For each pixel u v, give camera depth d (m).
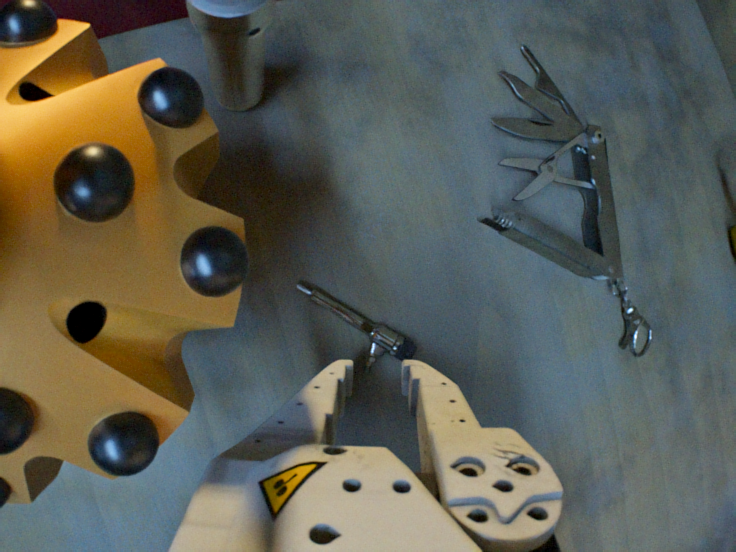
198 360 0.161
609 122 0.212
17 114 0.059
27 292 0.057
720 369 0.222
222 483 0.080
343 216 0.177
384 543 0.060
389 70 0.185
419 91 0.188
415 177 0.185
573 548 0.193
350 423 0.172
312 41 0.178
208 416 0.160
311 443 0.100
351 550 0.059
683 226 0.220
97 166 0.059
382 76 0.185
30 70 0.065
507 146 0.196
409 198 0.184
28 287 0.057
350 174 0.179
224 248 0.075
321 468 0.074
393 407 0.177
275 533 0.063
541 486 0.071
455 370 0.184
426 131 0.187
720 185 0.231
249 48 0.127
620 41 0.219
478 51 0.197
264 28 0.119
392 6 0.188
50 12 0.072
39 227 0.058
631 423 0.204
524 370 0.191
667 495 0.208
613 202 0.192
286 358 0.168
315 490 0.069
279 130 0.173
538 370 0.193
